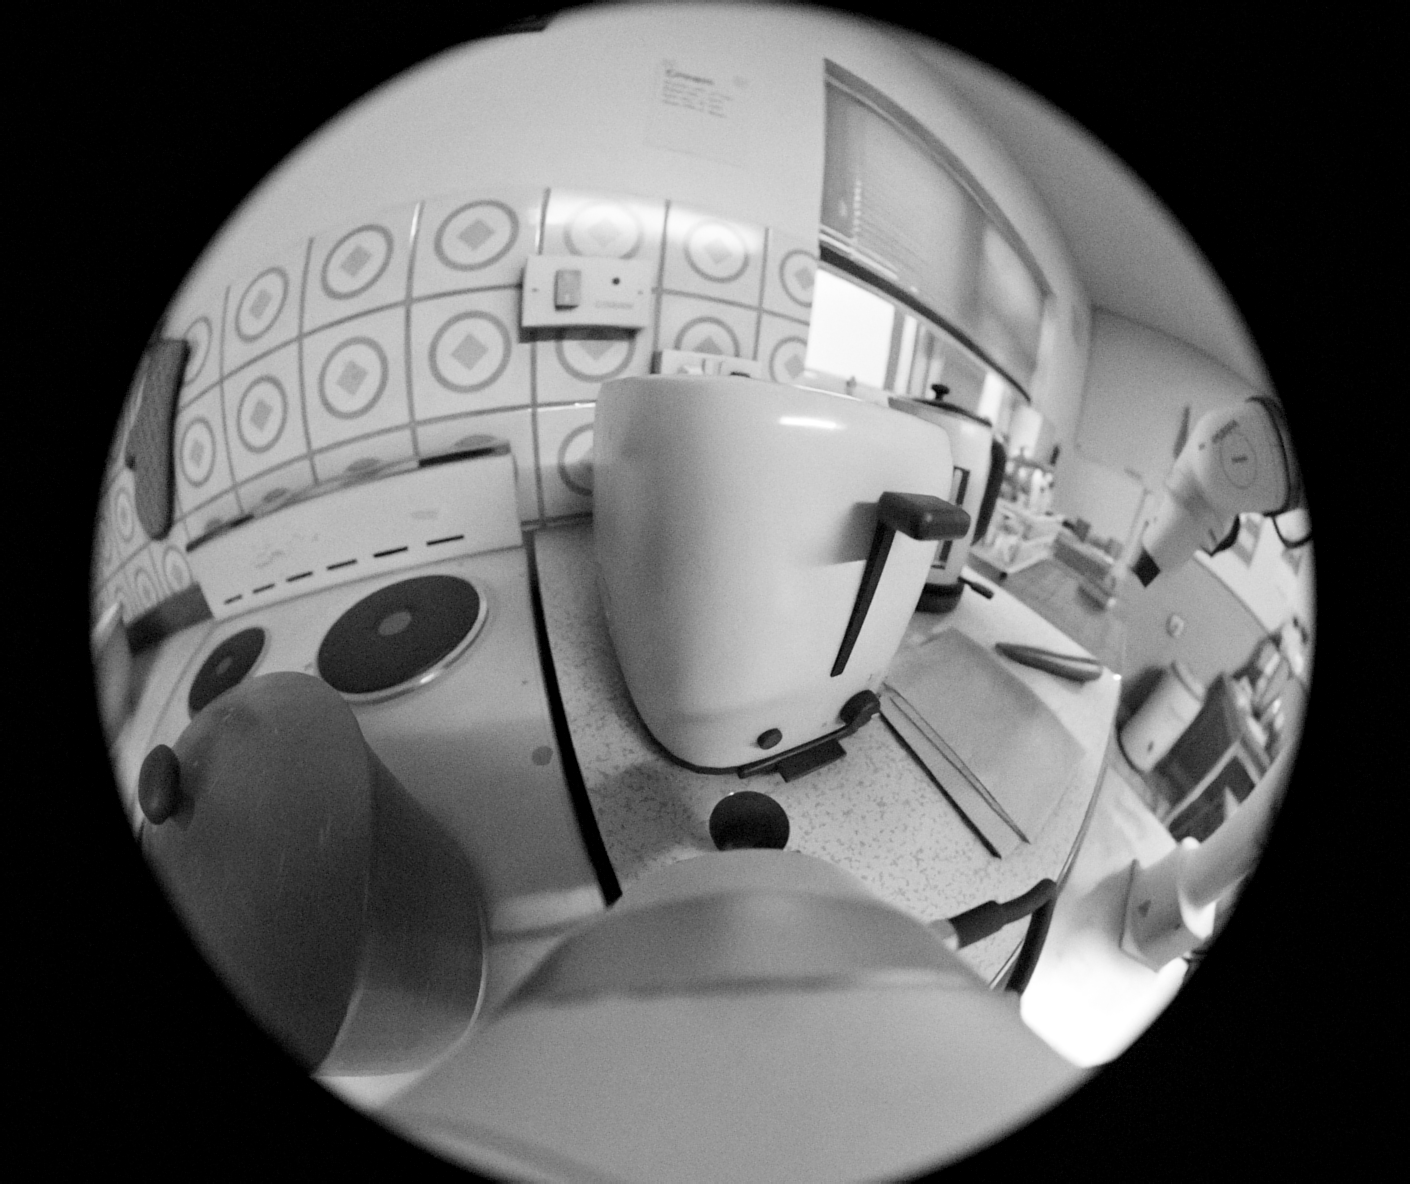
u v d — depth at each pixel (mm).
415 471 301
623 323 328
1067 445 1074
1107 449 1117
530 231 232
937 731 205
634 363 386
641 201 254
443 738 185
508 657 255
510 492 370
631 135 180
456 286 236
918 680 247
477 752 183
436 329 255
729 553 114
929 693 234
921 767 195
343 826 53
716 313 385
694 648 138
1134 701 1131
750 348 432
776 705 158
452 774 167
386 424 282
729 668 139
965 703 226
